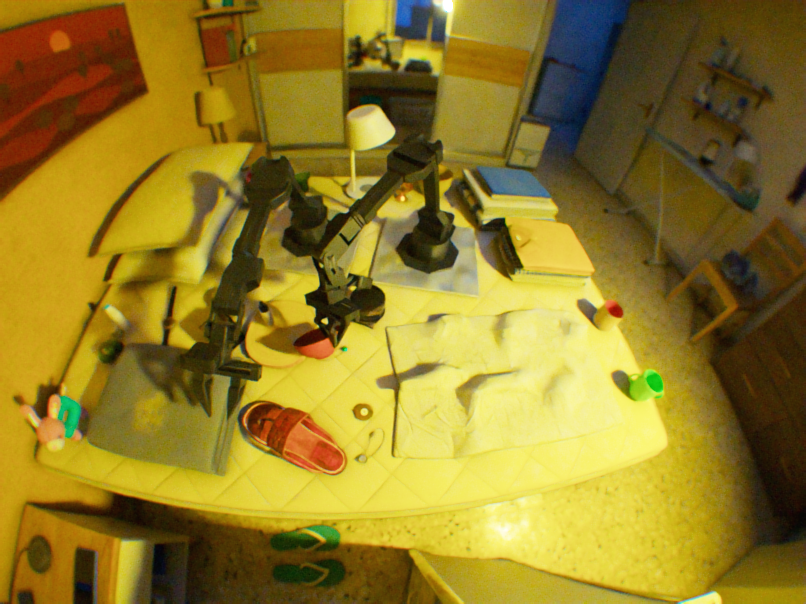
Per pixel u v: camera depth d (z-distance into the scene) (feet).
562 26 11.247
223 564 2.446
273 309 2.615
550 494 3.365
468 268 3.230
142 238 2.226
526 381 2.329
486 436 2.078
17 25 0.803
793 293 3.603
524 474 1.945
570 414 2.240
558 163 10.304
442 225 2.928
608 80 8.207
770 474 2.946
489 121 8.151
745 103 3.931
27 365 1.530
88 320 2.384
